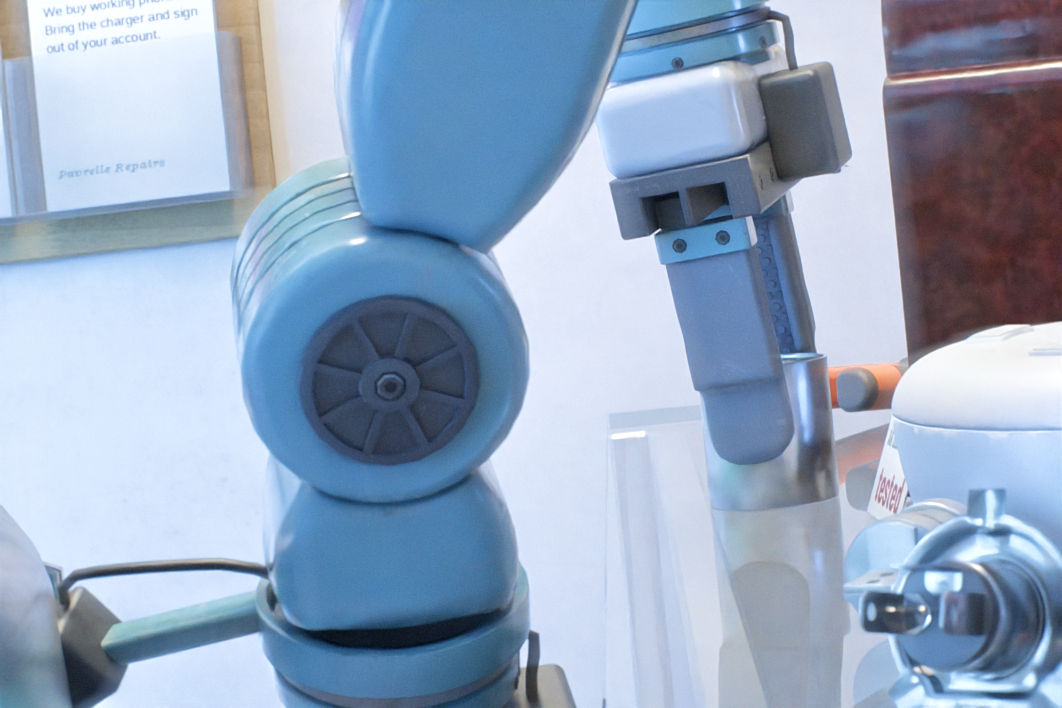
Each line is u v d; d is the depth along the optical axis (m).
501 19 0.484
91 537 1.188
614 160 0.732
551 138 0.497
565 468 1.180
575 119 0.497
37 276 1.178
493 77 0.489
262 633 0.556
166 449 1.184
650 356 1.175
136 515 1.187
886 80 0.753
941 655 0.428
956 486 0.588
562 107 0.494
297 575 0.528
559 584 1.185
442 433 0.512
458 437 0.516
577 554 1.183
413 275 0.499
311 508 0.522
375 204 0.496
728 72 0.718
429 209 0.498
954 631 0.414
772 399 0.749
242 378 0.505
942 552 0.456
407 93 0.487
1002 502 0.444
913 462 0.608
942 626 0.410
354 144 0.493
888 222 1.167
